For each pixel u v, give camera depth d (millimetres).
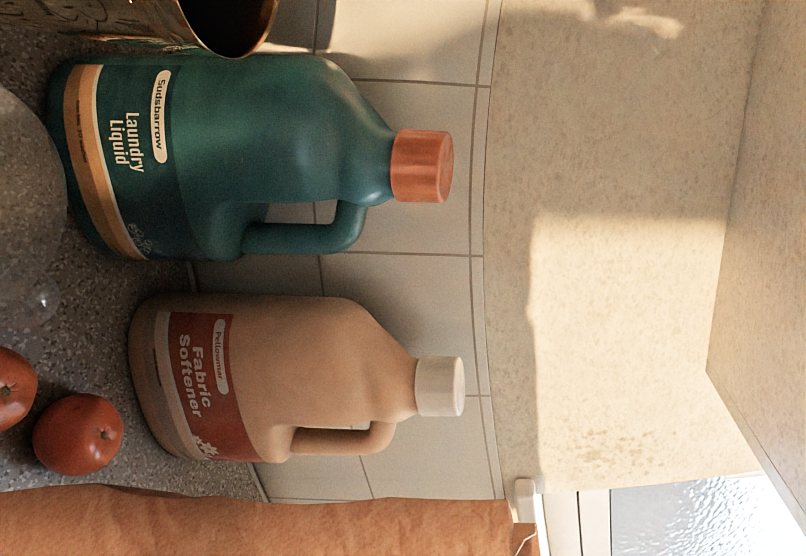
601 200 416
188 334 201
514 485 475
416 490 417
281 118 187
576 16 348
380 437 309
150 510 65
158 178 155
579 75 368
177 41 114
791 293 348
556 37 348
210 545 71
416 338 373
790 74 358
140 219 157
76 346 136
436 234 354
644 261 455
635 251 448
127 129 137
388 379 292
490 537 112
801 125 340
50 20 80
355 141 224
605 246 433
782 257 363
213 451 220
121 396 168
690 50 400
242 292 280
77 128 120
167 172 157
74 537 50
